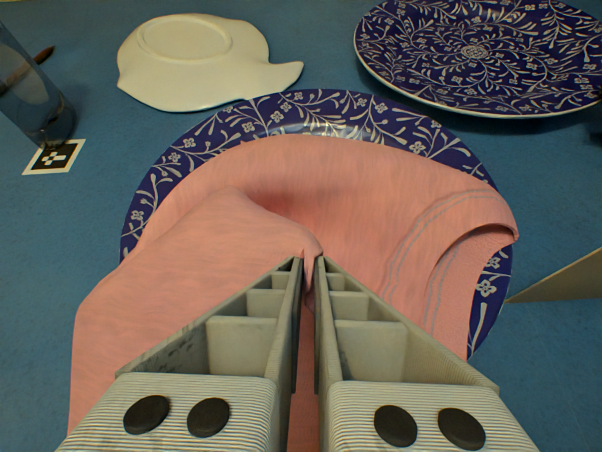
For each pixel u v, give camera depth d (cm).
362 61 29.6
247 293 6.6
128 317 12.4
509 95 27.8
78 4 48.6
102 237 22.9
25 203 25.3
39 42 41.9
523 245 20.3
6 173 27.5
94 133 29.9
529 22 33.8
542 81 28.8
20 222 24.2
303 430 11.3
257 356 5.3
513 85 28.7
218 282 11.4
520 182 23.3
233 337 5.2
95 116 31.5
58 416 16.5
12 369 18.0
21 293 20.7
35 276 21.4
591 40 29.7
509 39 33.3
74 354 13.7
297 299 6.5
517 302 18.1
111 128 30.2
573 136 25.6
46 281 21.1
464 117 27.8
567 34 31.2
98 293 13.6
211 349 5.3
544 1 34.3
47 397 17.0
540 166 24.0
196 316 11.4
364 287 7.0
